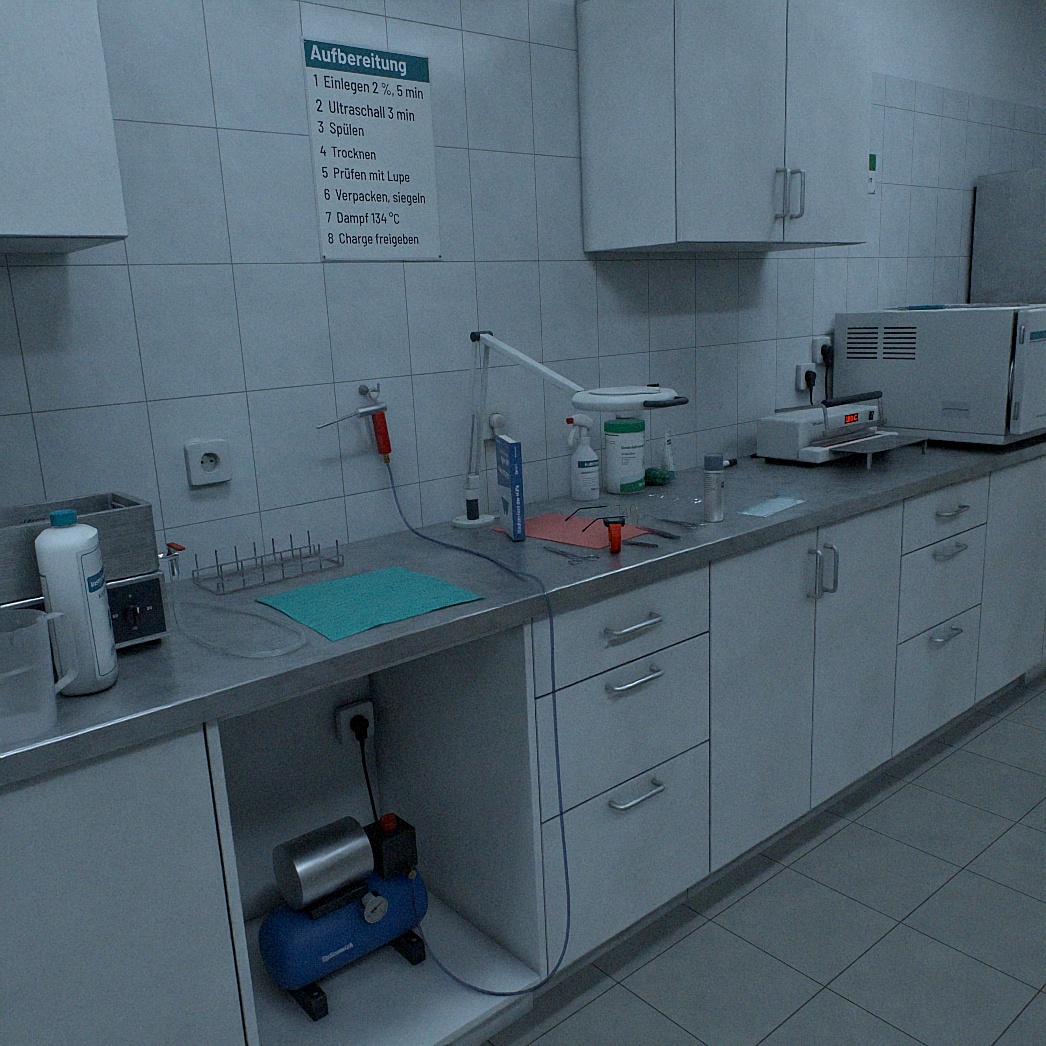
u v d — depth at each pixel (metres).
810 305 3.127
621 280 2.551
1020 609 3.106
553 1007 1.926
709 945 2.088
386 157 2.039
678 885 2.100
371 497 2.144
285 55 1.867
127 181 1.714
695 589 1.984
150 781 1.281
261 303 1.910
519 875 1.840
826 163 2.512
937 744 2.953
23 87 1.299
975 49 3.570
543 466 2.467
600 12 2.253
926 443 2.849
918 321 2.956
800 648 2.280
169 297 1.791
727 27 2.188
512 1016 1.885
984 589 2.904
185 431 1.848
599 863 1.913
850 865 2.354
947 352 2.904
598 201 2.369
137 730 1.231
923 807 2.600
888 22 3.178
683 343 2.750
